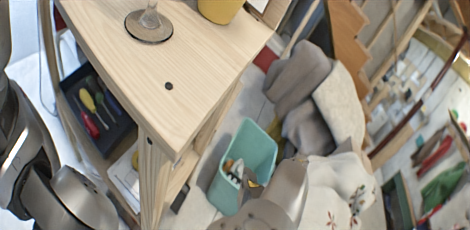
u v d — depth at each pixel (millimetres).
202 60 191
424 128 2035
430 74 2184
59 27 369
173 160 130
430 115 1962
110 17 151
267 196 137
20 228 293
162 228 773
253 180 197
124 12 167
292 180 149
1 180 55
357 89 1662
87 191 171
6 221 231
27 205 92
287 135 962
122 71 129
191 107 150
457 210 648
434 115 1861
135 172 462
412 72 2757
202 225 888
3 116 65
